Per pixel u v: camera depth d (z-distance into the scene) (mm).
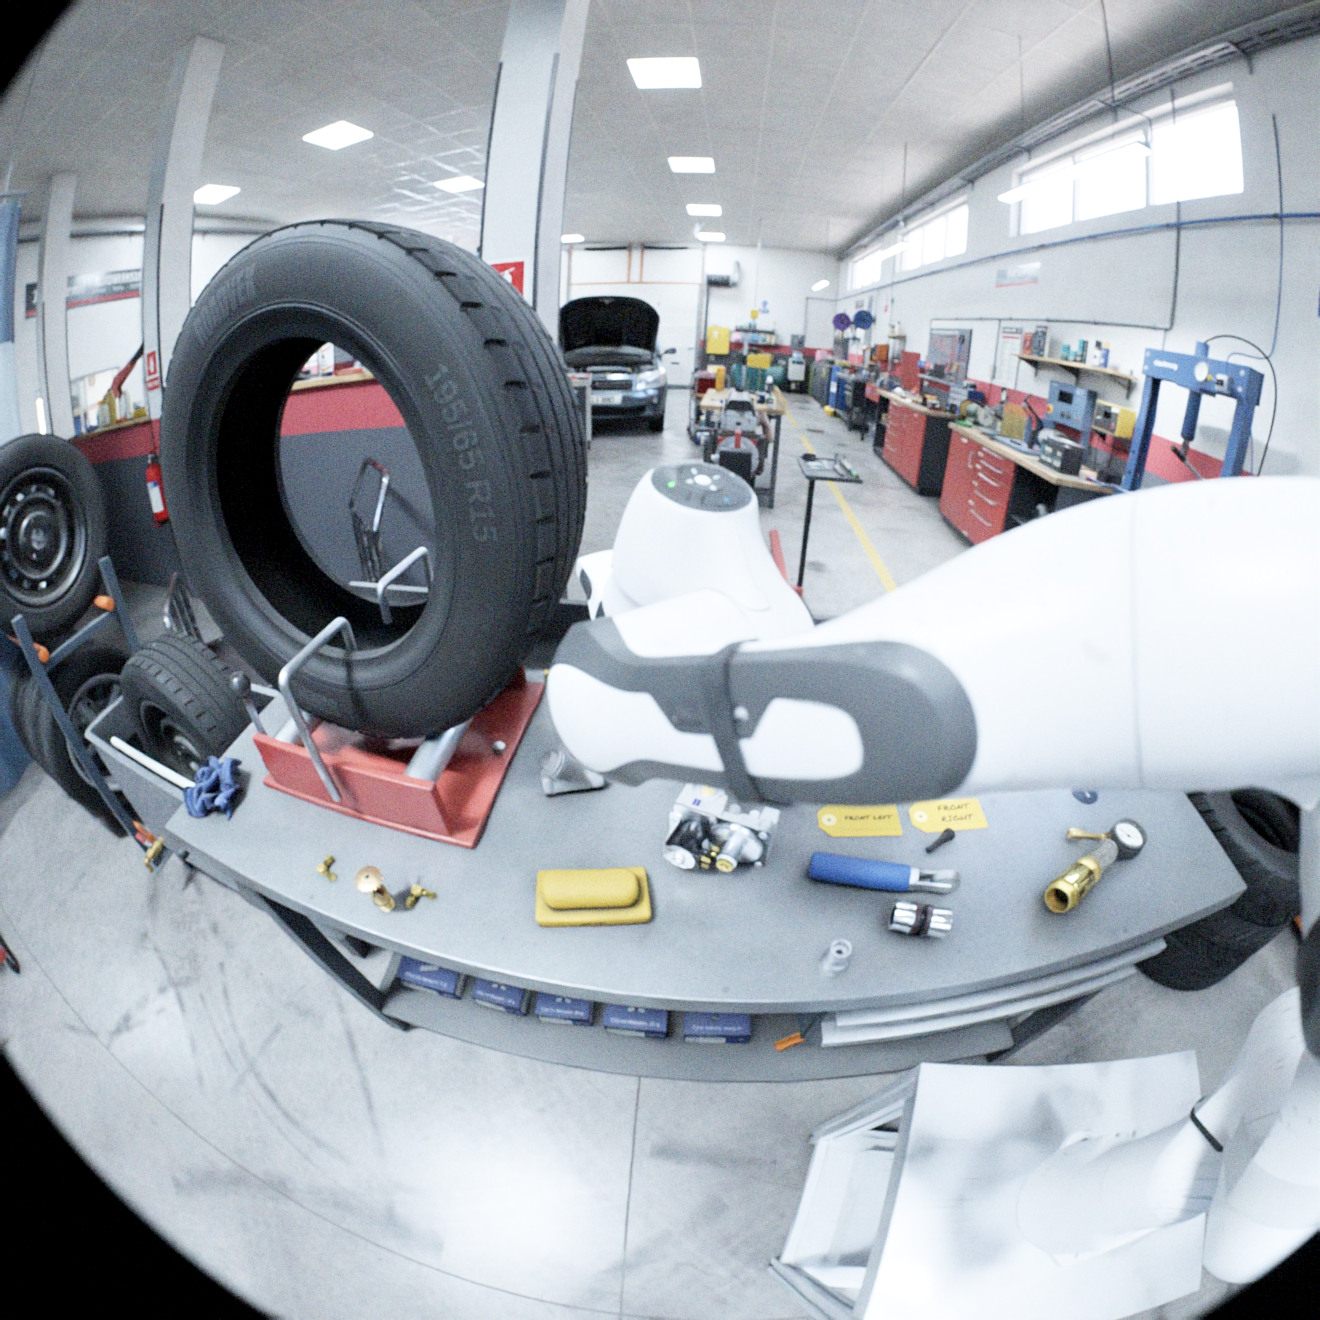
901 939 475
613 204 8197
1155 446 2542
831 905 521
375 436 2113
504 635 493
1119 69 1815
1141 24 1252
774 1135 724
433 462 423
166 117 990
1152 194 2197
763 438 2706
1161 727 116
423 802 510
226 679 841
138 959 550
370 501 2250
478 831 556
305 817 509
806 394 13916
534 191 1629
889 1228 225
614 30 2475
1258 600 94
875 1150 600
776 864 574
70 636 867
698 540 328
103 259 2202
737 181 6735
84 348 2378
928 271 6391
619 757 259
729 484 349
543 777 629
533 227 1696
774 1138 717
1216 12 784
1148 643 119
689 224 10051
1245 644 95
